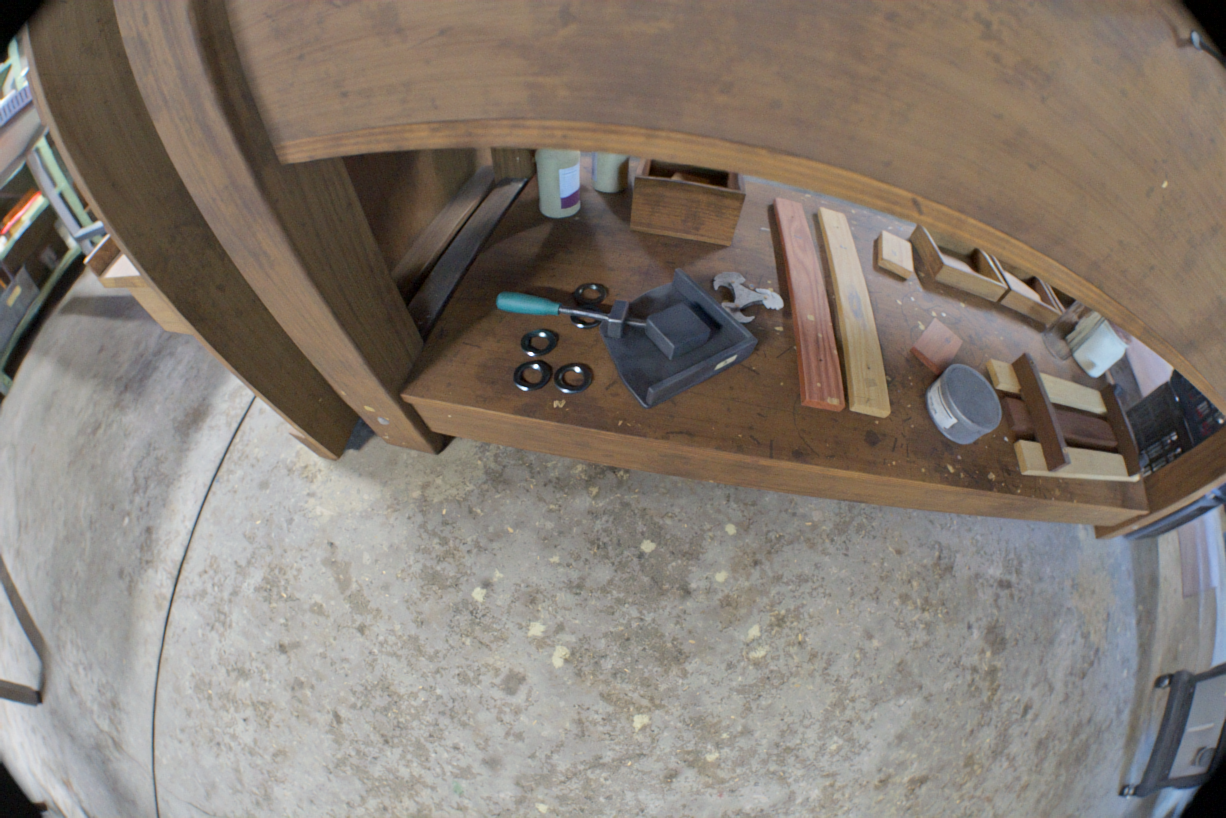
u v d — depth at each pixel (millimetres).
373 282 352
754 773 369
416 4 113
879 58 109
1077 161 100
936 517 553
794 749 384
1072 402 474
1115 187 96
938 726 376
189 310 258
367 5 109
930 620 467
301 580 468
